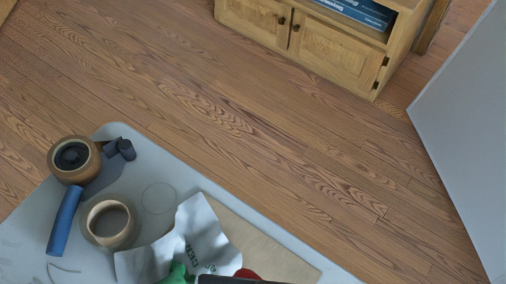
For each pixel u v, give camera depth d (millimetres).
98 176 944
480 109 1497
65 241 843
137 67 2066
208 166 1801
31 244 868
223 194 929
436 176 1791
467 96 1548
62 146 931
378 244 1642
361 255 1620
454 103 1610
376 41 1712
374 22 1715
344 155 1836
